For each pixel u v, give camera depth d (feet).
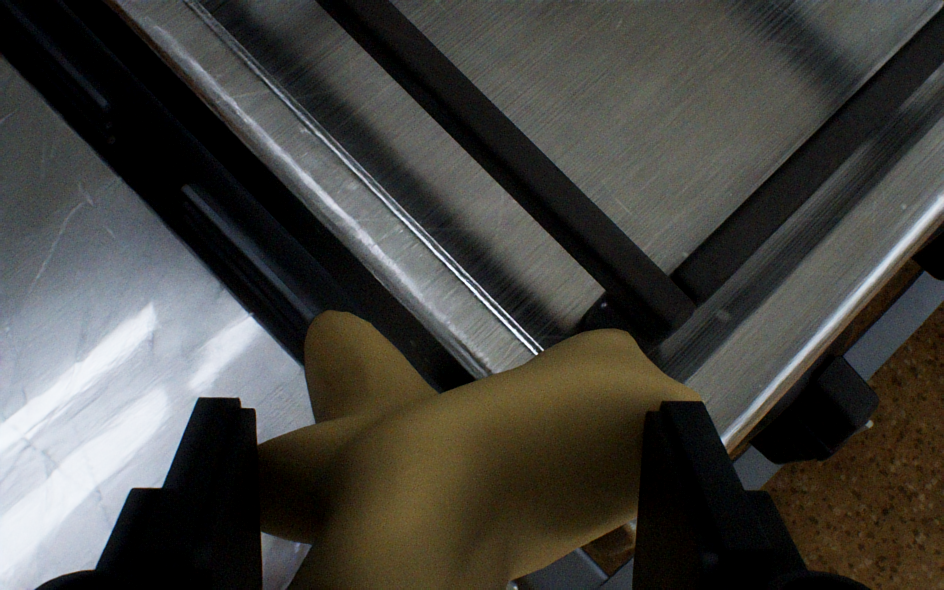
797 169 0.786
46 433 0.800
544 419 0.543
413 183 0.837
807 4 0.944
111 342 0.825
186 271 0.849
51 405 0.805
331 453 0.545
